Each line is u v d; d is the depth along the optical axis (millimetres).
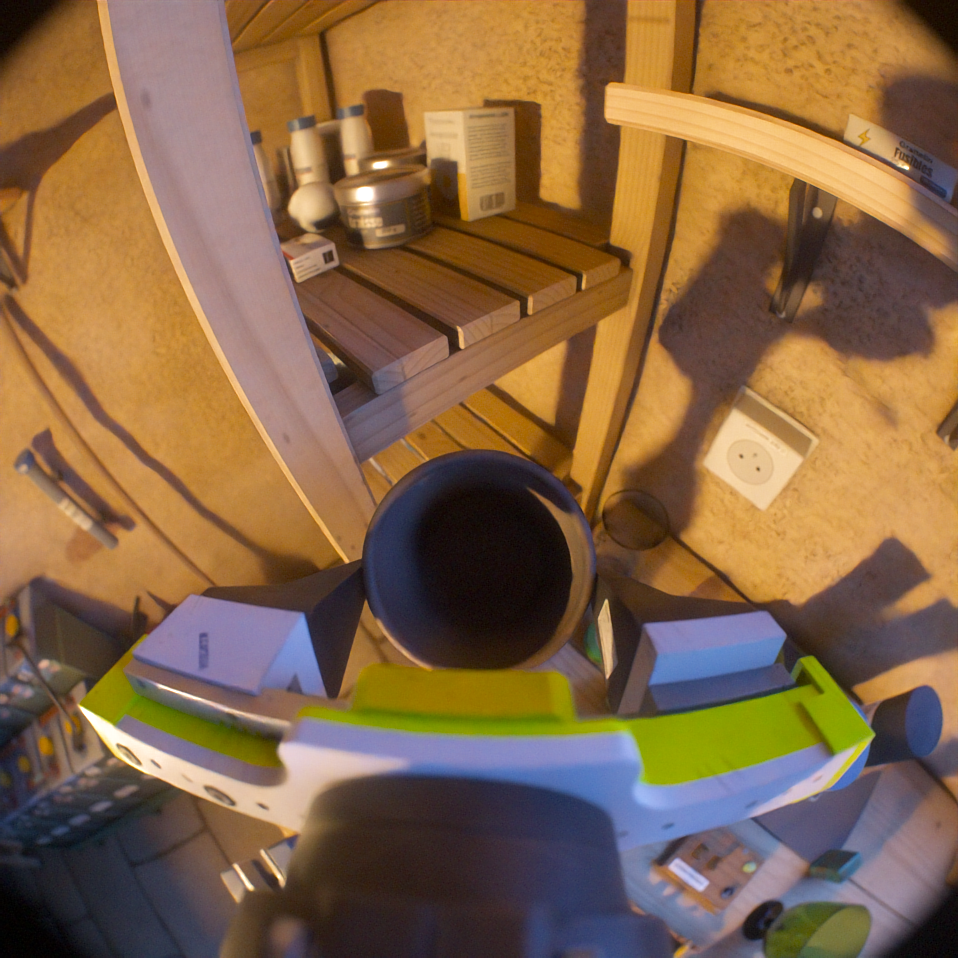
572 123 309
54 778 416
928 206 58
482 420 670
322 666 99
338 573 128
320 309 259
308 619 93
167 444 792
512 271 277
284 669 78
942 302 140
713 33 149
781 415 313
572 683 426
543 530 206
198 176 88
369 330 236
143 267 542
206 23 50
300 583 114
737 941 180
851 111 118
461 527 227
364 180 293
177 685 63
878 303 189
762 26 120
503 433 641
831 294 220
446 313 242
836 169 80
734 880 233
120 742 56
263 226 116
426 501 177
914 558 245
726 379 351
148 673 63
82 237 408
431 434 644
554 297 268
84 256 434
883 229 154
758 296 276
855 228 173
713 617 92
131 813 672
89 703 56
